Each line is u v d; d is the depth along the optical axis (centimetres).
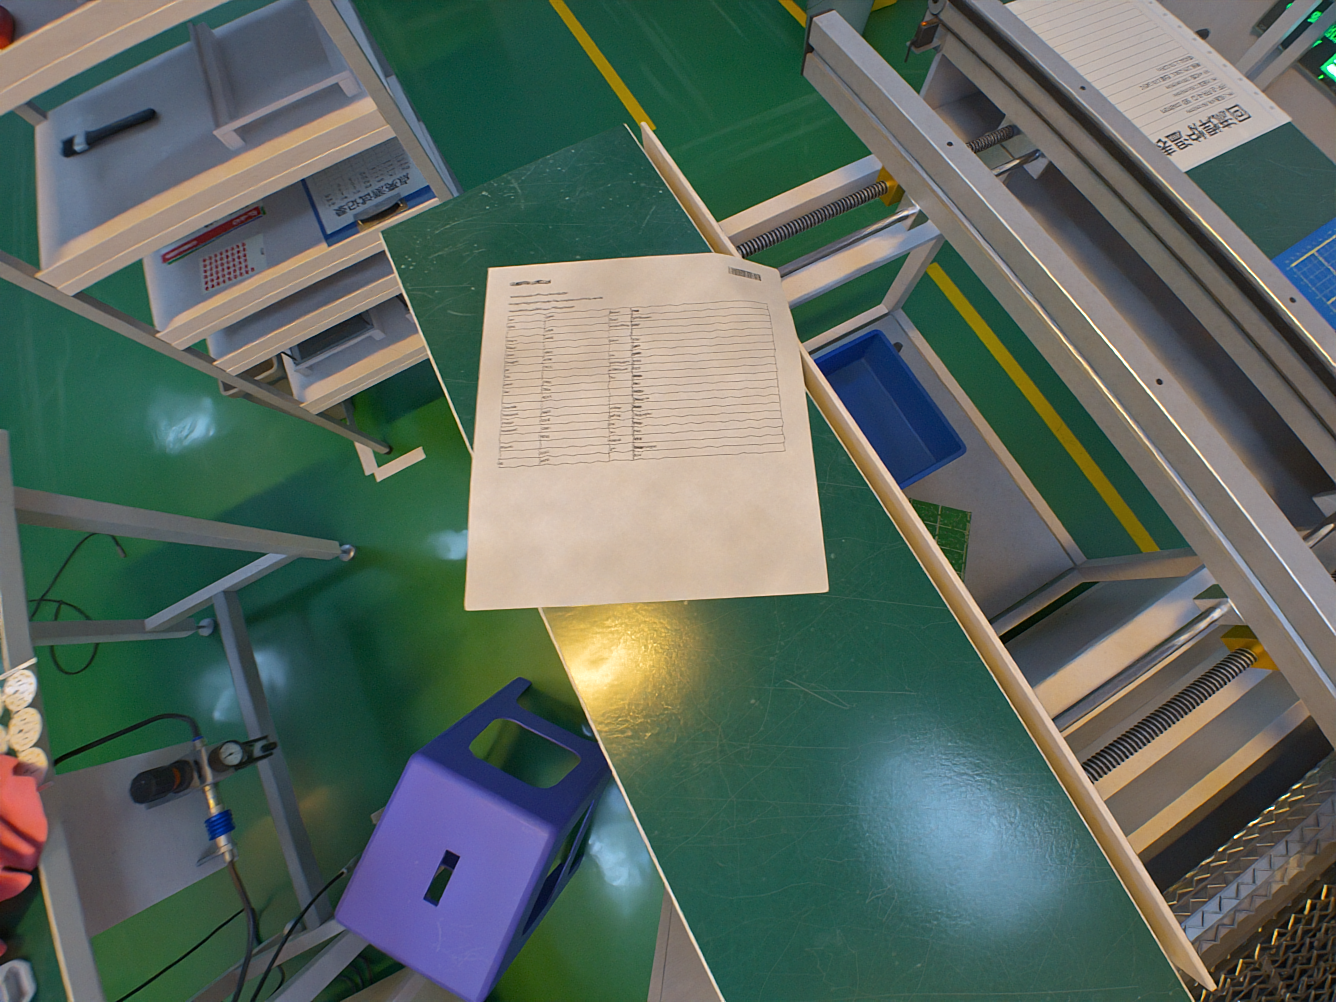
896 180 48.8
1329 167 44.5
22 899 41.5
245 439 135.0
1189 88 47.2
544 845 67.7
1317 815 39.2
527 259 43.1
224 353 85.2
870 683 33.4
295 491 130.6
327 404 104.6
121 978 100.7
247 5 187.8
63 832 45.3
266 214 80.8
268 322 86.6
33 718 45.9
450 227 44.3
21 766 44.7
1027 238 39.7
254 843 108.3
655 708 33.3
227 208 62.4
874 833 31.0
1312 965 35.3
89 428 137.6
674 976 61.8
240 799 110.8
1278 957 35.6
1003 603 98.3
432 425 134.5
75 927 42.3
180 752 64.2
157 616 104.8
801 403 38.8
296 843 93.1
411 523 127.4
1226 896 37.8
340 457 132.8
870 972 29.0
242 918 104.2
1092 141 44.8
